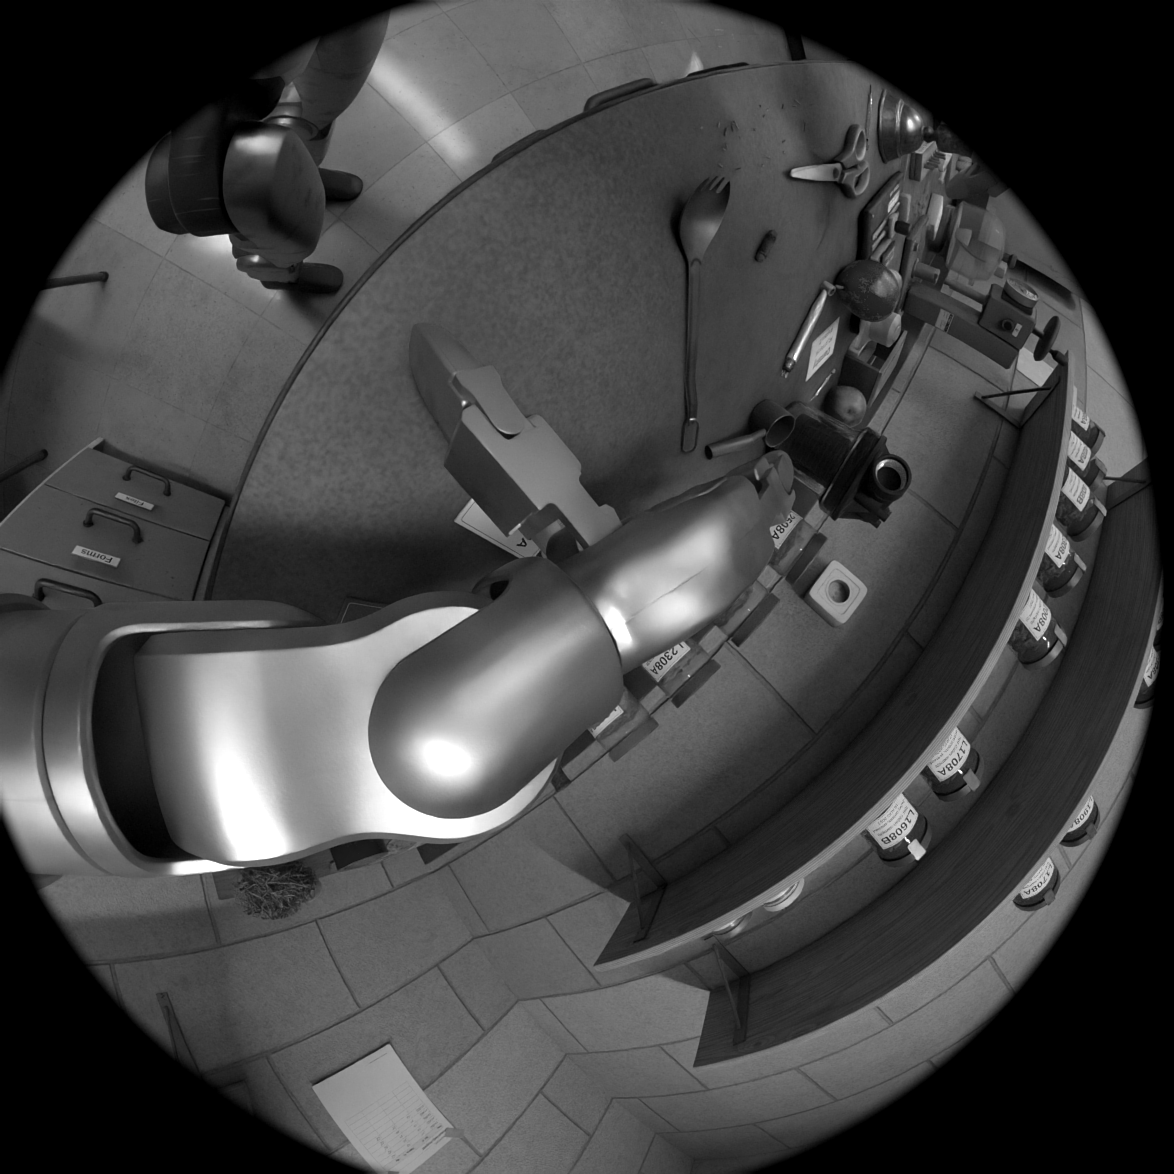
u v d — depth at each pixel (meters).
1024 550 0.159
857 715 0.381
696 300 0.135
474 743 0.050
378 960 0.413
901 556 0.384
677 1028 0.309
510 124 0.297
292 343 0.480
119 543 0.232
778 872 0.261
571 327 0.119
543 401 0.141
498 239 0.075
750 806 0.436
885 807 0.207
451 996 0.424
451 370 0.075
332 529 0.119
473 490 0.096
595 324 0.124
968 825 0.188
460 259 0.075
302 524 0.108
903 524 0.387
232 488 0.587
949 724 0.188
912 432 0.382
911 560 0.372
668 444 0.223
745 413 0.257
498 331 0.104
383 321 0.078
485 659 0.055
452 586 0.190
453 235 0.067
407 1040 0.263
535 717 0.057
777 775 0.428
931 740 0.198
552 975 0.486
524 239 0.079
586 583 0.077
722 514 0.083
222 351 0.372
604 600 0.076
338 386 0.084
